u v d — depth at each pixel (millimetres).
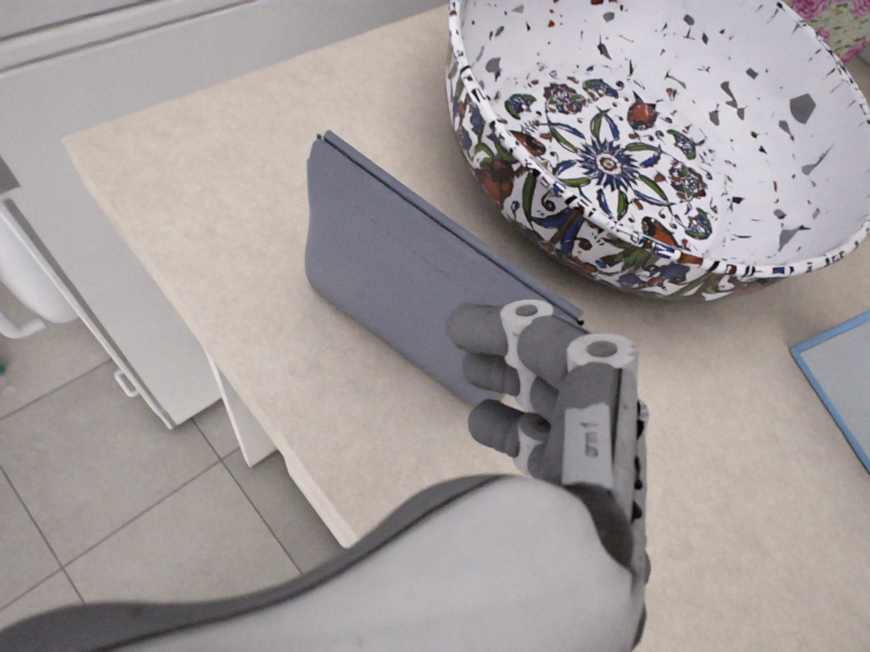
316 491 252
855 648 265
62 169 449
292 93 328
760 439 303
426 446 257
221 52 463
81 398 1058
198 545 1001
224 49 462
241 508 1043
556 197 246
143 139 291
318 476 240
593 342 103
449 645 54
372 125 333
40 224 478
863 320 292
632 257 251
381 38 367
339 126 326
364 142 326
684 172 378
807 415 318
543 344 110
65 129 423
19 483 975
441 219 185
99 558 957
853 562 285
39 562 935
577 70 397
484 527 60
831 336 309
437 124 346
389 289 220
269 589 62
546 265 319
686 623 251
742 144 384
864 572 284
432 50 374
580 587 61
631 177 364
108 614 54
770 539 279
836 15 407
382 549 61
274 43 492
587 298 316
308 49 525
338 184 194
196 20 425
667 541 266
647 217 351
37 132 410
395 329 242
